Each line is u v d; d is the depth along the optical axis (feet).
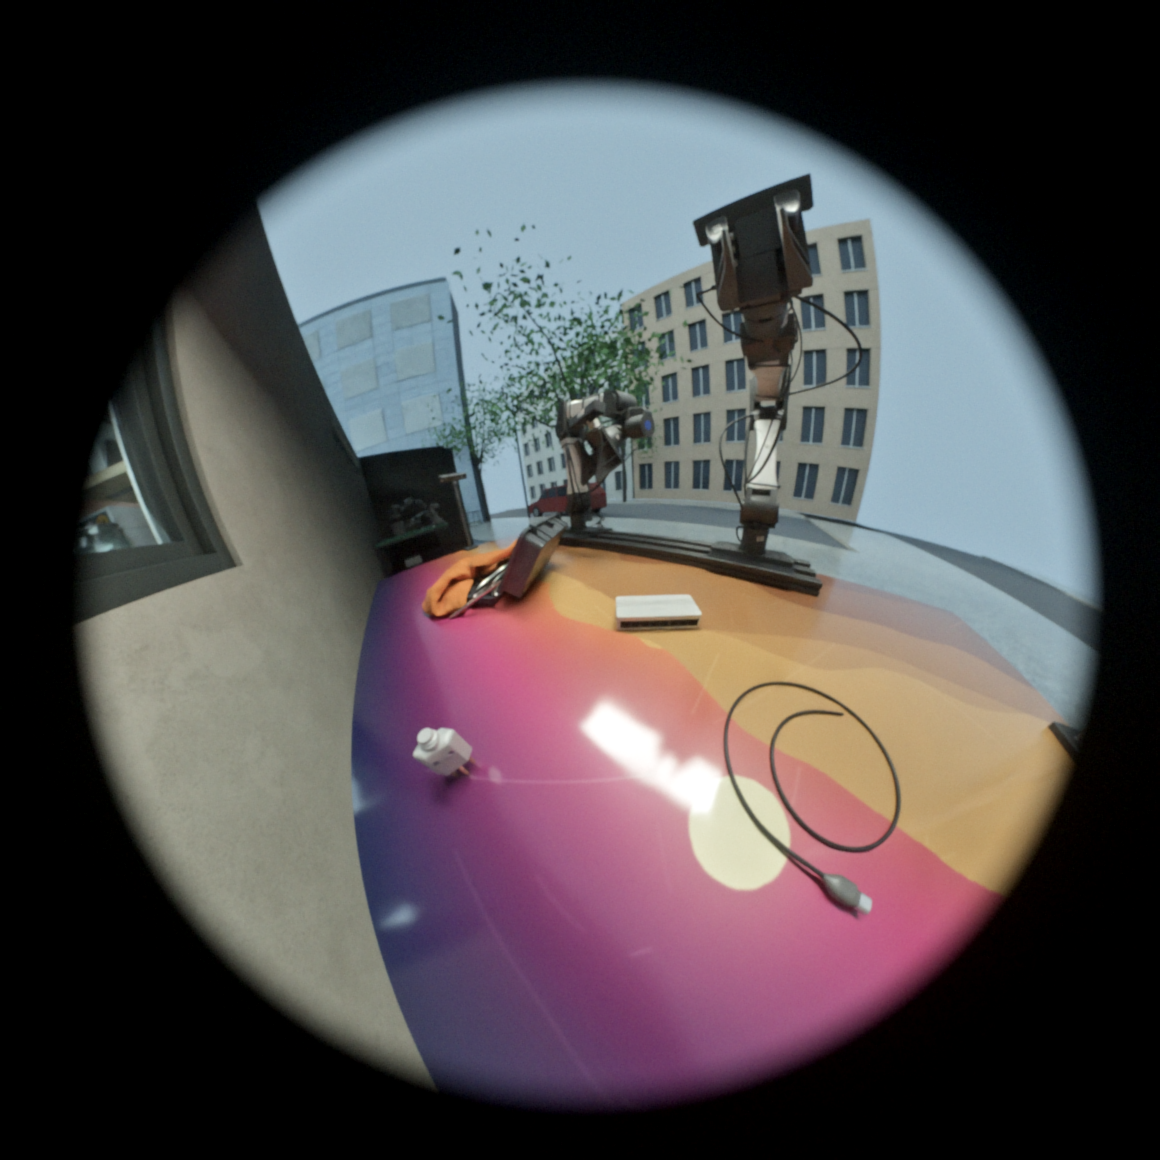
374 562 7.193
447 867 0.233
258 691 0.612
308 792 0.604
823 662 0.587
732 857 0.227
